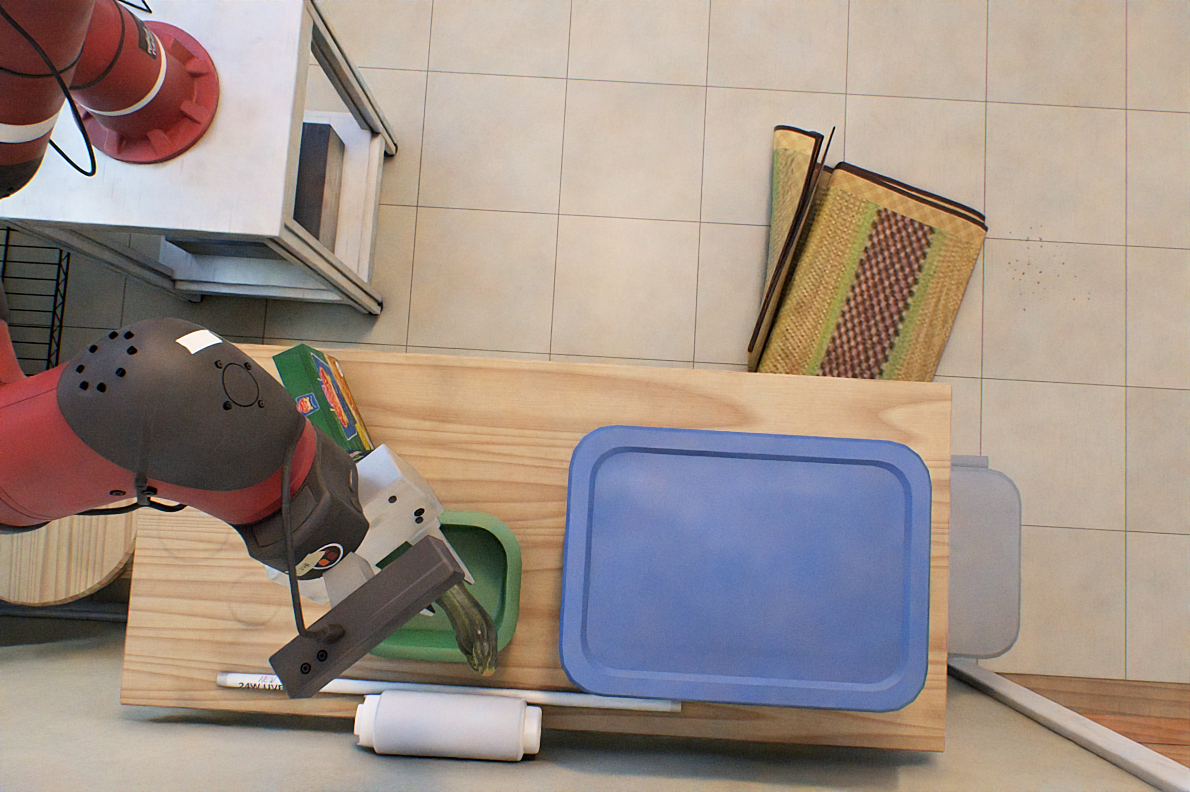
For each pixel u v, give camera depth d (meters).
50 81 0.751
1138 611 1.773
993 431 1.806
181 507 0.545
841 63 1.877
